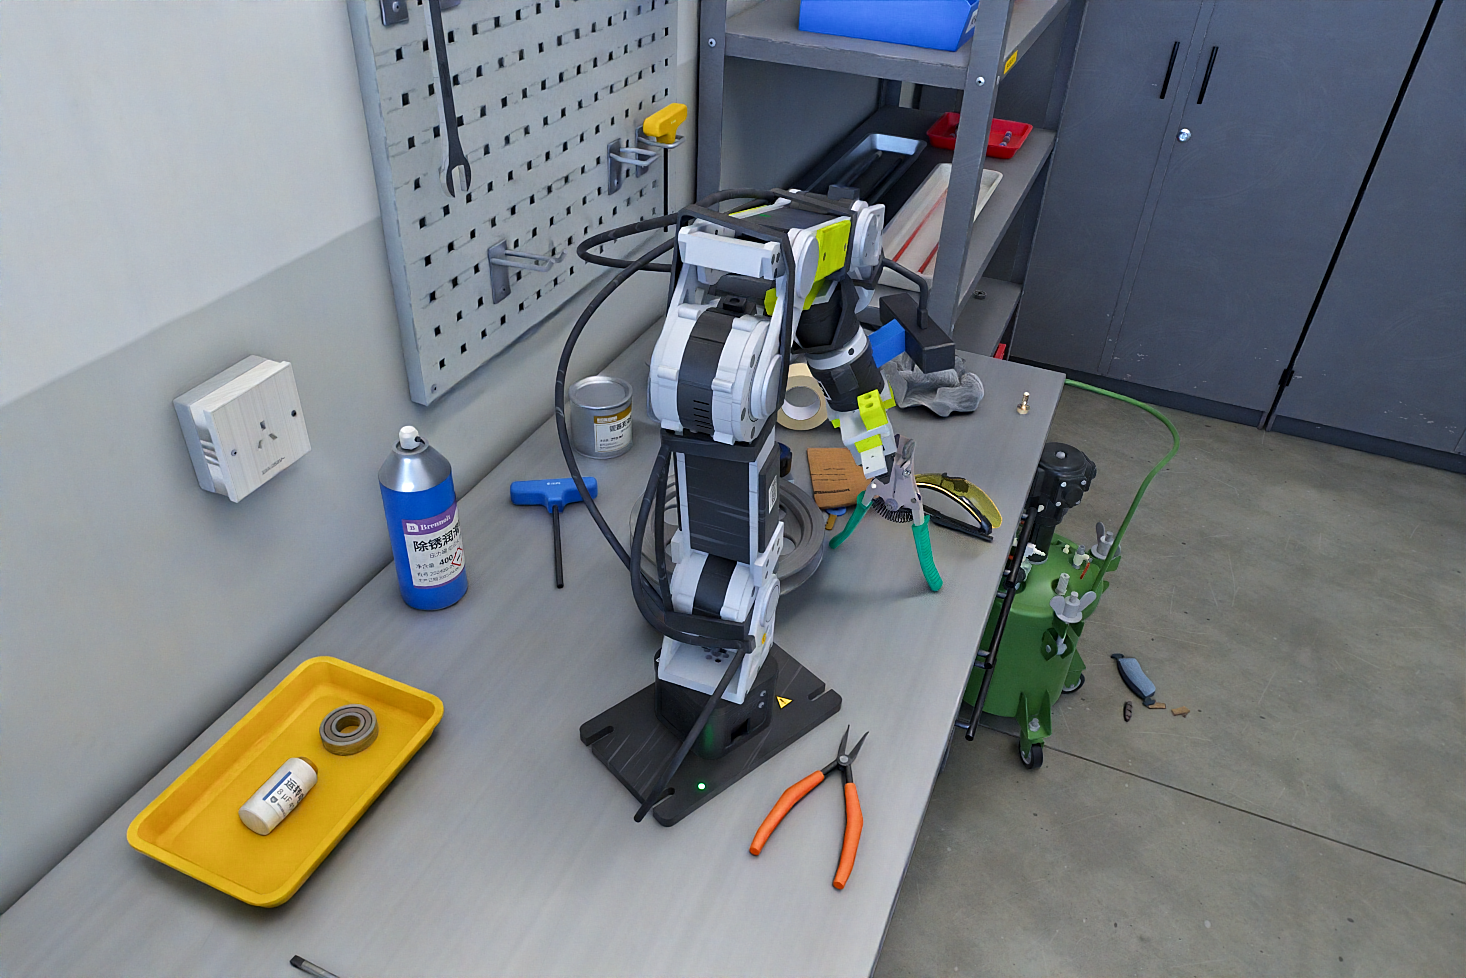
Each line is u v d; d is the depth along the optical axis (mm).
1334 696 2176
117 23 674
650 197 1425
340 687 940
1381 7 2392
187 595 858
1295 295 2793
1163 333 2985
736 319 664
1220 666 2234
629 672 981
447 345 1073
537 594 1064
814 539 1037
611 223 1339
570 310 1339
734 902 791
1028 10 1666
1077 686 2138
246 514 897
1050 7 1694
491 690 955
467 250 1062
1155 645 2279
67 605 754
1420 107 2464
